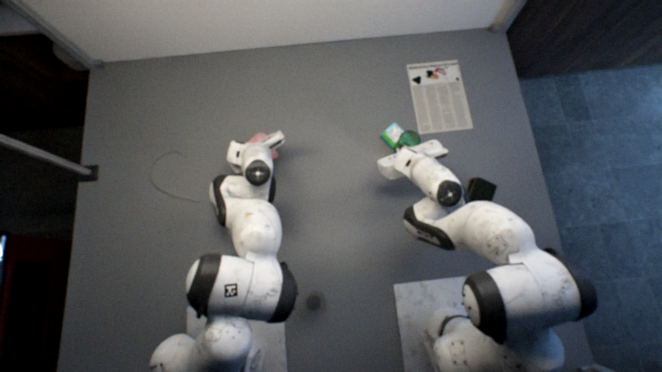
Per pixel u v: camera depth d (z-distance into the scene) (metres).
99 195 1.351
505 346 0.655
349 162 1.383
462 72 1.487
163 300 1.250
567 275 0.616
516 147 1.398
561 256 0.645
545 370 0.614
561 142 2.198
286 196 1.348
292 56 1.510
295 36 1.473
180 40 1.422
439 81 1.476
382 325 1.225
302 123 1.428
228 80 1.481
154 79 1.483
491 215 0.704
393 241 1.302
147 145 1.405
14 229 2.067
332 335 1.217
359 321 1.229
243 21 1.356
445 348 0.857
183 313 1.238
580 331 1.218
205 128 1.423
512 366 0.649
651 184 2.125
